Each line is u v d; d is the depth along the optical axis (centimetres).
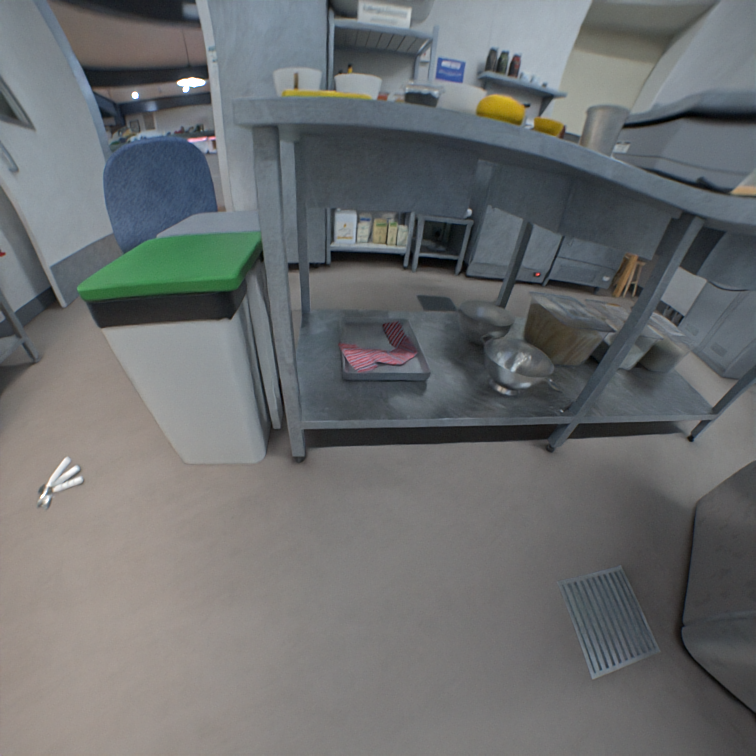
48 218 150.8
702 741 46.4
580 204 66.4
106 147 194.2
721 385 161.3
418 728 50.9
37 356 133.2
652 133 40.4
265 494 89.4
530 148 38.9
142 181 88.7
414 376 97.9
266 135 38.9
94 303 52.3
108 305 53.1
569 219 69.6
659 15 158.7
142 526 78.6
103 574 67.6
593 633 69.2
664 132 38.7
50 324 163.6
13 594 59.0
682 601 66.1
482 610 68.6
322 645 62.3
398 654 61.5
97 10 261.6
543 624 65.7
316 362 105.6
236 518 83.2
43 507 77.5
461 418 89.2
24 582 61.7
